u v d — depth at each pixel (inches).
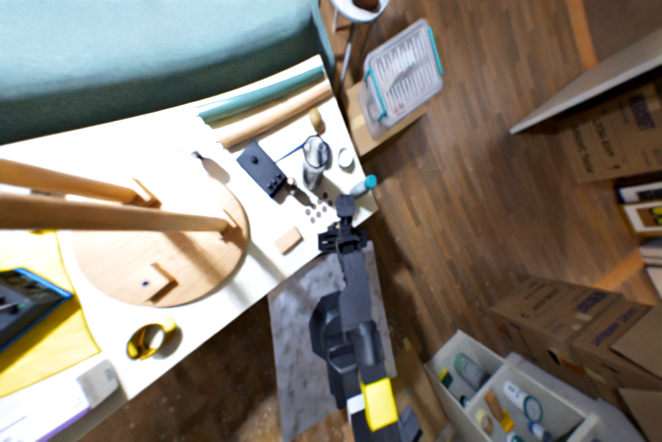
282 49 23.53
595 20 79.69
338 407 23.18
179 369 44.60
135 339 18.38
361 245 17.62
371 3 36.00
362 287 11.95
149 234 18.61
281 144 22.53
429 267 62.77
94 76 18.60
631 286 81.12
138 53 18.94
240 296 20.95
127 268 18.25
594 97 76.58
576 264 76.56
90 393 17.14
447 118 65.80
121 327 18.82
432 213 63.73
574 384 56.29
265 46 22.39
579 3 77.84
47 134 20.51
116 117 21.33
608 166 71.30
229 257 20.00
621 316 53.75
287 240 21.61
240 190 21.22
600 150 71.01
